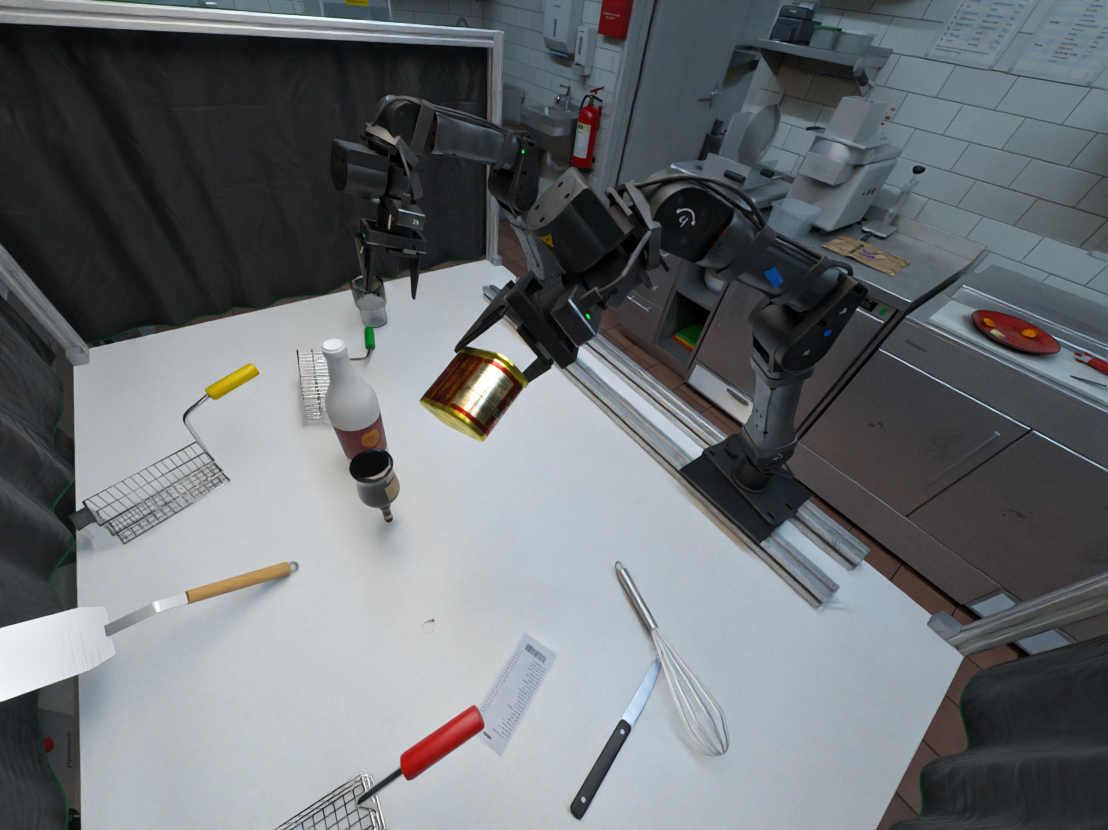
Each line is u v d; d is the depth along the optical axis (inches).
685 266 81.30
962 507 56.90
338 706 21.44
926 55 63.68
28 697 19.95
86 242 33.68
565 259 15.31
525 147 29.32
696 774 21.03
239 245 39.22
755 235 15.75
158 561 25.42
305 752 20.09
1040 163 59.26
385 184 25.12
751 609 27.12
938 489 58.34
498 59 41.14
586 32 104.26
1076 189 57.67
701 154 144.64
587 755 21.11
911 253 66.65
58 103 28.42
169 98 31.34
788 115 80.54
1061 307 55.34
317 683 22.02
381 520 28.76
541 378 40.73
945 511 58.68
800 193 67.59
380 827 17.77
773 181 77.23
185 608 23.81
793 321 19.83
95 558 25.17
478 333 17.80
